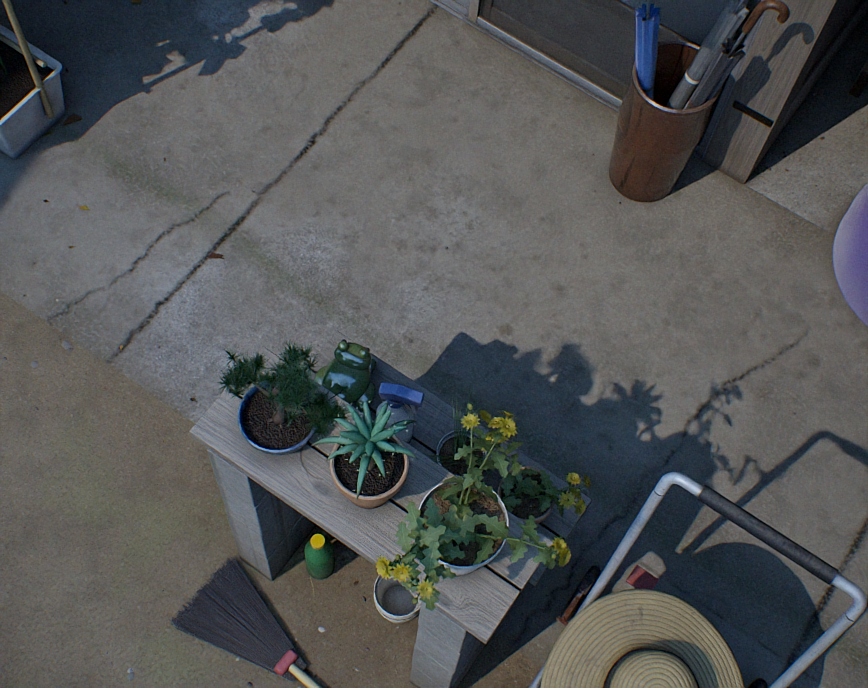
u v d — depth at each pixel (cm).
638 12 306.0
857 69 380.4
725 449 324.0
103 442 315.2
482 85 370.4
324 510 232.5
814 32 303.5
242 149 355.7
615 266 346.1
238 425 238.9
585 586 288.9
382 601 297.1
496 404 325.8
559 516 266.2
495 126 364.3
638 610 252.8
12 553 301.9
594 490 317.0
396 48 374.5
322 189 351.5
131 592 299.3
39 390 320.3
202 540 305.7
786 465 323.1
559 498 267.9
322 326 332.9
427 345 332.2
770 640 303.1
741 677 250.4
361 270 341.0
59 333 327.6
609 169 357.3
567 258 346.3
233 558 301.7
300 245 343.3
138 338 328.3
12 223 340.9
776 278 347.2
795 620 305.6
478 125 364.2
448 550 211.6
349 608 300.4
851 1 335.0
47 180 347.5
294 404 237.8
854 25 378.0
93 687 289.5
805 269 349.0
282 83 366.5
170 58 367.8
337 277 339.6
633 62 351.4
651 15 306.3
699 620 253.9
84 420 317.5
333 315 334.5
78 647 293.2
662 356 334.7
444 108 366.0
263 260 340.5
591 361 332.9
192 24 373.7
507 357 331.9
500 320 336.7
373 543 230.3
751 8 311.6
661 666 239.0
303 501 233.1
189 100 361.9
